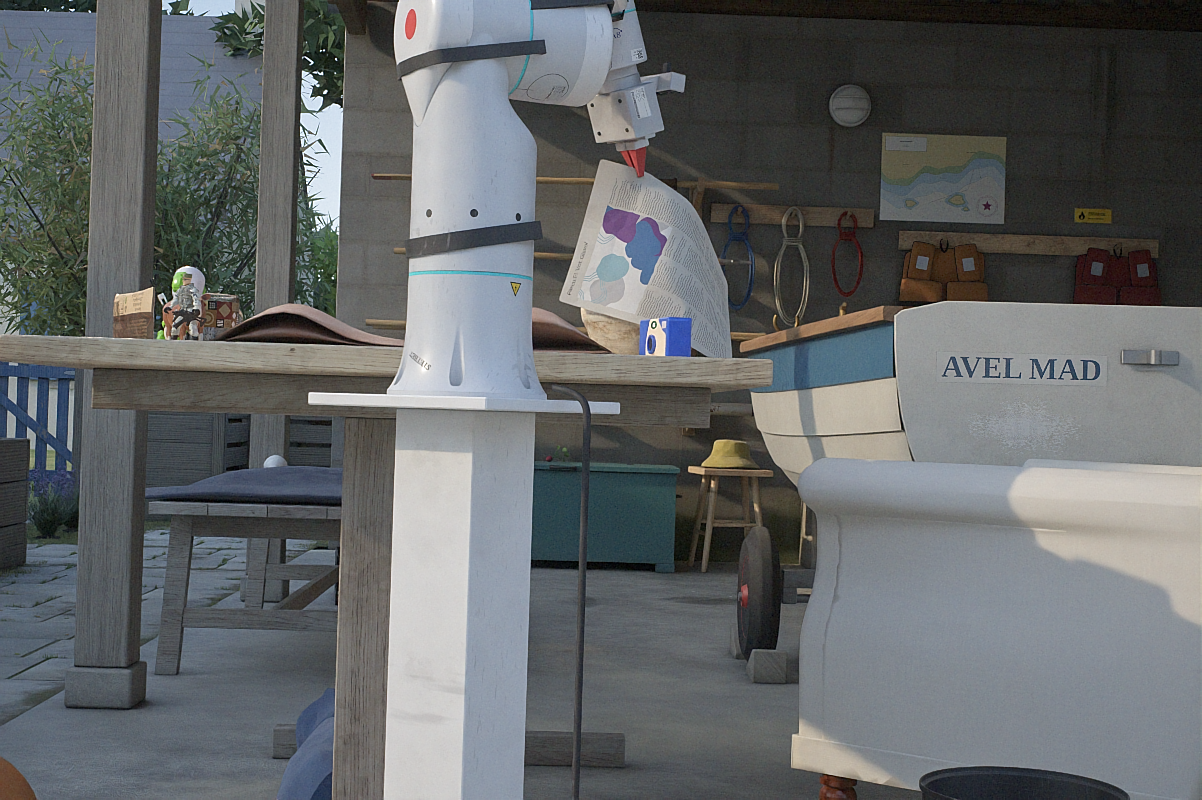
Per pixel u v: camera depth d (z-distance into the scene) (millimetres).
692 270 2376
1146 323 3555
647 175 2408
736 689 4313
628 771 3284
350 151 8048
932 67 8113
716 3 8165
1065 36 8129
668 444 8069
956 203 8104
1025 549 2446
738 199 8087
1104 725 2352
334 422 8035
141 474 3849
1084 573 2385
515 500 1680
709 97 8088
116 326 2034
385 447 2055
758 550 4590
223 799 2947
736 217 8066
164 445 9477
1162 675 2304
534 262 8063
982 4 8194
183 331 2248
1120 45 8135
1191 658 2280
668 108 8084
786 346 4316
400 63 1671
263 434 5876
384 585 2053
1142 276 8031
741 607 4819
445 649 1636
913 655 2534
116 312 2036
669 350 2164
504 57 1654
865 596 2611
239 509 4140
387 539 2054
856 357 3744
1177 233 8132
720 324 2399
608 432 8063
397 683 1669
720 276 2477
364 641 2052
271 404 2047
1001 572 2470
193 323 2167
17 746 3334
